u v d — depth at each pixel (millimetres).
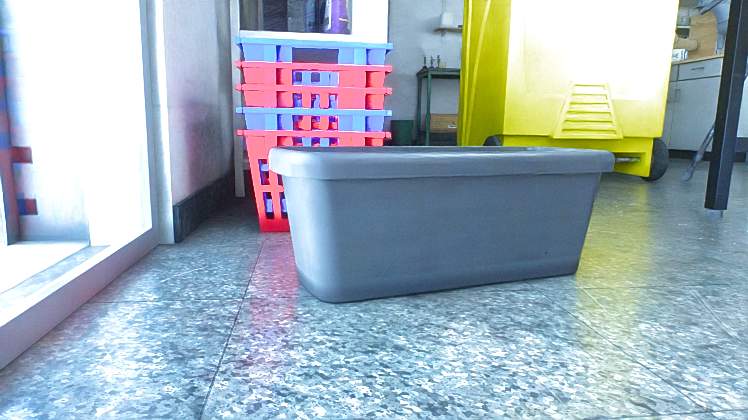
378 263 654
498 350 522
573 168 729
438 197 667
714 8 3964
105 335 542
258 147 1021
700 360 507
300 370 472
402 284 677
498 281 742
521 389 444
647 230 1171
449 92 6204
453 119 5806
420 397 428
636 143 2261
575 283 755
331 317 604
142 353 501
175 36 983
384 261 657
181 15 1032
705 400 431
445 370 476
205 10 1279
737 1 1289
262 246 952
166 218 953
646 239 1073
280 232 1080
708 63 4053
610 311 640
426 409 410
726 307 662
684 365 495
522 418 399
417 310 632
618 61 2167
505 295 695
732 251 977
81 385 438
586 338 556
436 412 406
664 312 640
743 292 726
